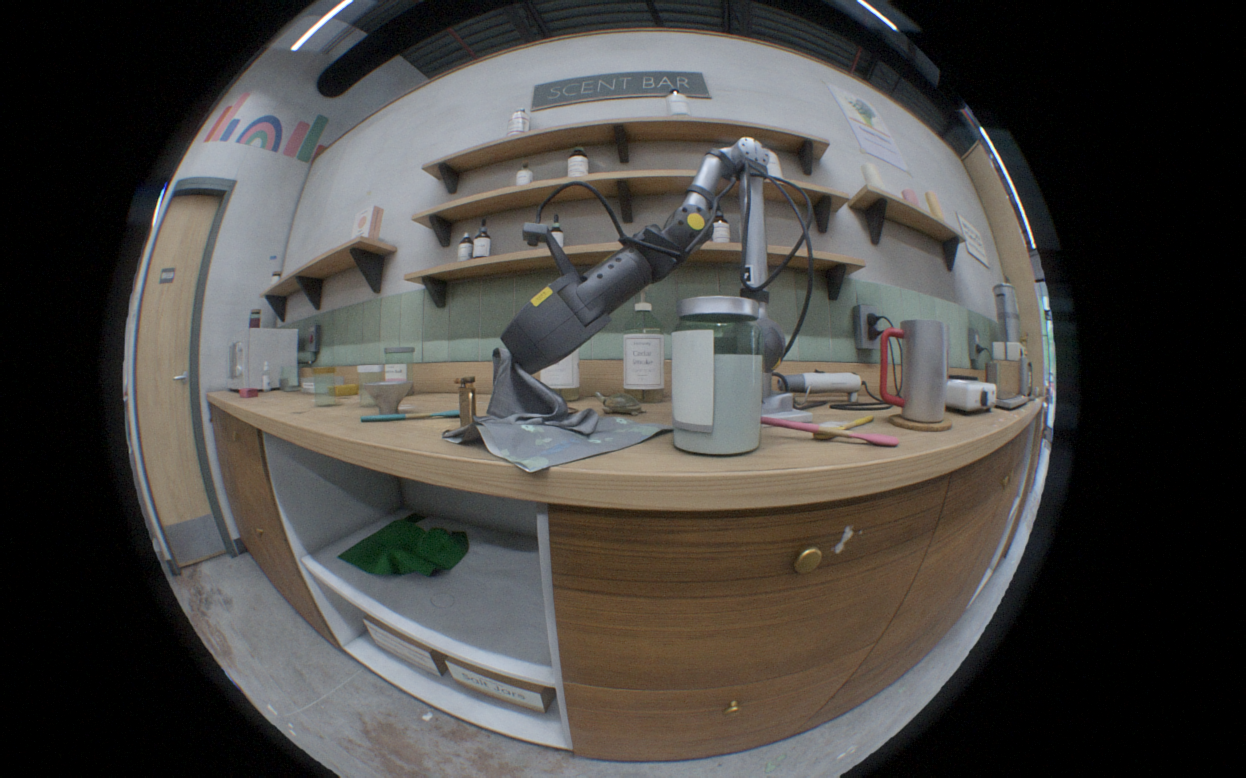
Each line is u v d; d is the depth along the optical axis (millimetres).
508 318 970
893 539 249
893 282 702
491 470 317
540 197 879
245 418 492
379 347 1092
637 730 340
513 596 667
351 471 863
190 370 608
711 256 787
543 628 558
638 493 288
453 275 944
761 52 694
